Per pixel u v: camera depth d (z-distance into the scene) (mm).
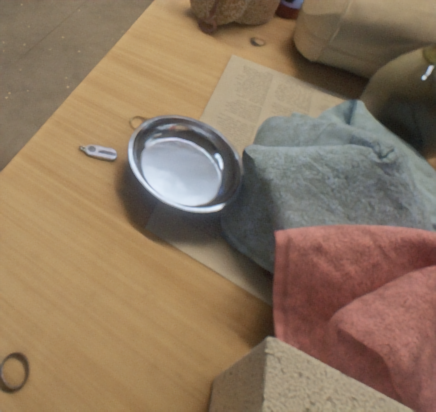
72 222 344
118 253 325
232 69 509
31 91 1687
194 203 349
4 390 255
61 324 284
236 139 420
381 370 240
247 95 473
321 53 489
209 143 393
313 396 181
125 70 501
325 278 259
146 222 346
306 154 305
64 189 368
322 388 184
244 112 451
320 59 504
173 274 313
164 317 290
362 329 226
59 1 2253
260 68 513
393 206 280
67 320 286
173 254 326
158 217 349
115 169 387
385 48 449
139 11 2204
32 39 1969
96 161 393
